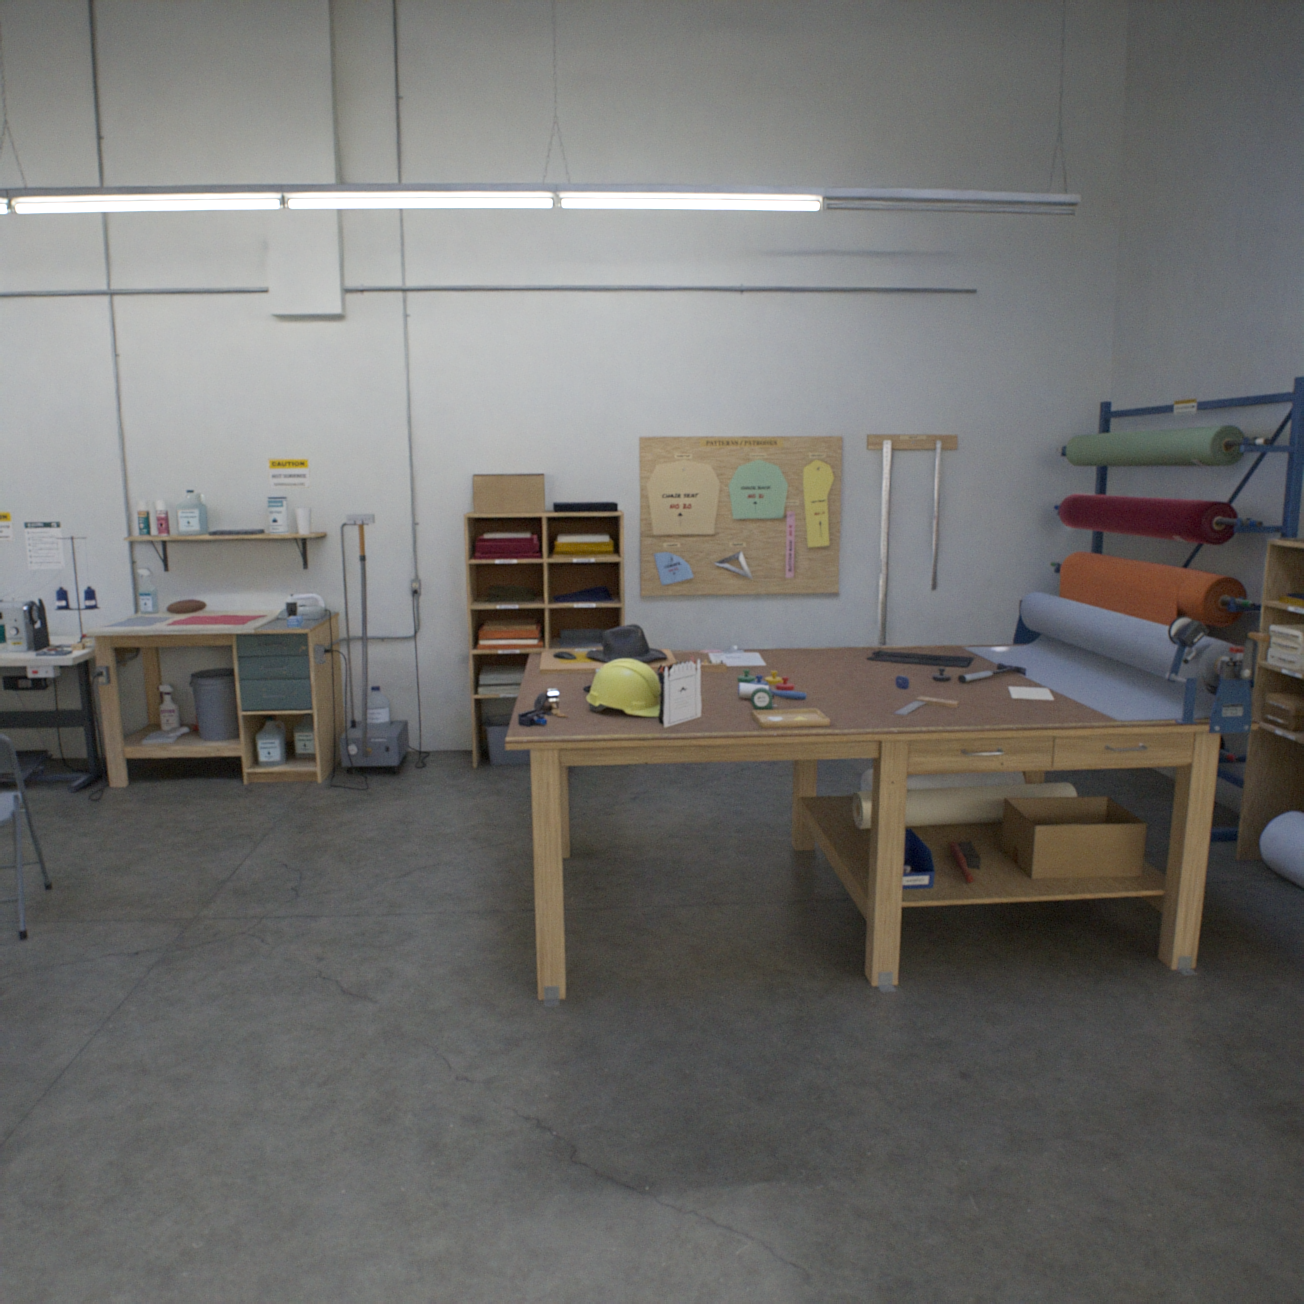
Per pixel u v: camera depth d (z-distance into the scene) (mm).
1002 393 6060
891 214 5835
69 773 5764
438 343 5803
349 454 5881
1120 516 5182
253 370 5762
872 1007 3198
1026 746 3223
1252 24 4631
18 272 5582
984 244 5898
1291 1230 2189
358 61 5506
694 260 5812
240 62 5466
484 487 5607
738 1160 2482
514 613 6099
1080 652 4170
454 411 5876
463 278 5749
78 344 5673
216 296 5678
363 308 5742
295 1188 2380
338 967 3481
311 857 4491
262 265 5665
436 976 3420
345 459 5884
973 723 3185
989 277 5934
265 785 5538
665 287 5771
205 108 5497
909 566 6211
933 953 3553
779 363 5946
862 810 4051
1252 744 4250
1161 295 5510
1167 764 3288
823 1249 2183
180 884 4189
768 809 5100
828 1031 3063
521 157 5653
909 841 3738
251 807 5170
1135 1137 2533
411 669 6127
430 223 5684
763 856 4477
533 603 5761
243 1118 2646
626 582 6117
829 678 3894
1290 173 4432
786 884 4170
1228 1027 3030
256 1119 2642
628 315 5843
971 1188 2365
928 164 5798
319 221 5532
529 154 5652
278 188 4370
